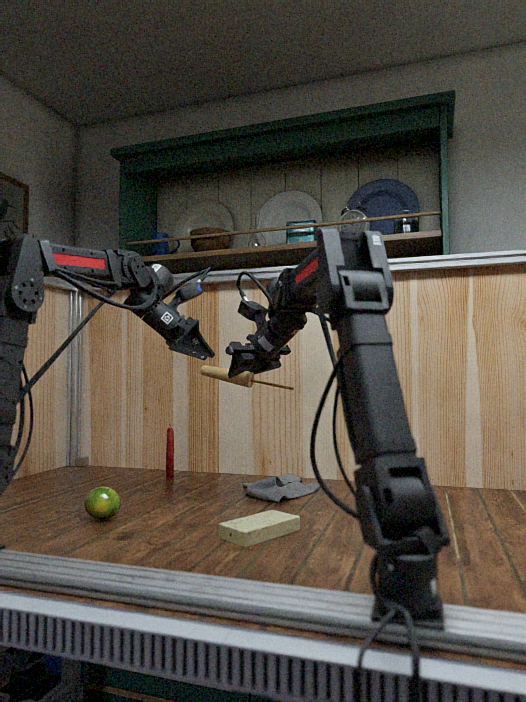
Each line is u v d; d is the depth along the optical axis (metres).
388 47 1.755
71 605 0.603
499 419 1.205
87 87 1.990
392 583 0.514
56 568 0.657
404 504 0.528
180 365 1.463
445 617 0.524
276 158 1.939
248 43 1.731
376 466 0.538
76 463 1.520
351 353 0.614
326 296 0.652
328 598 0.565
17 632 0.596
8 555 0.705
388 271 0.663
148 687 1.597
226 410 1.414
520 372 1.197
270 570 0.701
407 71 1.848
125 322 1.525
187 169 2.039
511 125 1.728
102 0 1.530
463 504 1.055
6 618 0.599
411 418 1.265
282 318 0.941
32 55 1.791
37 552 0.776
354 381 0.603
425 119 1.576
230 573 0.691
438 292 1.260
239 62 1.835
